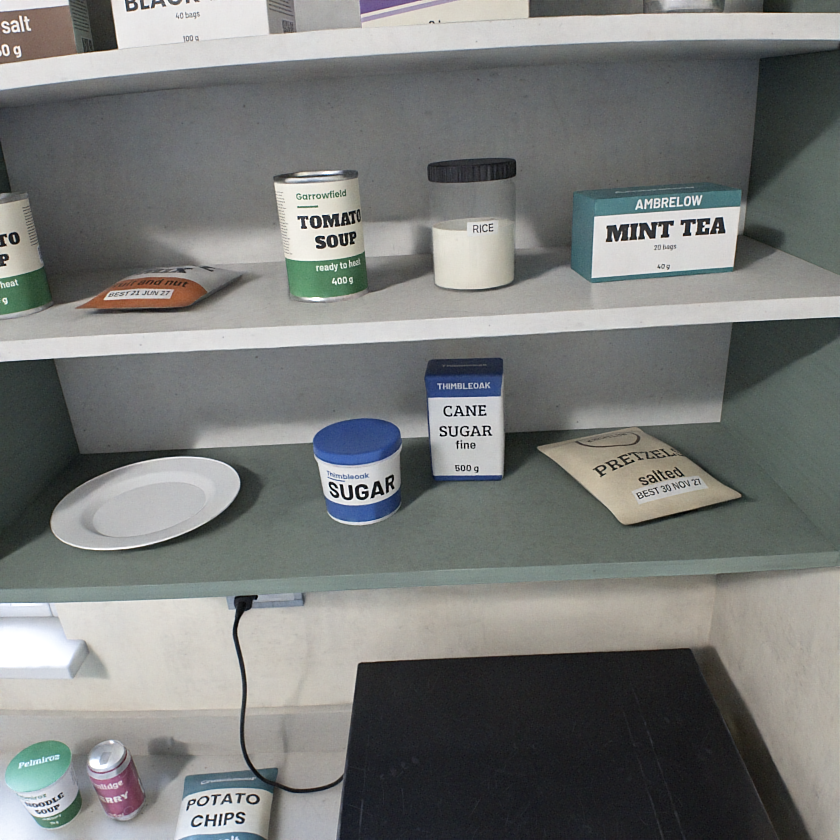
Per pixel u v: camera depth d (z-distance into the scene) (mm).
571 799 756
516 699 891
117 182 797
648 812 734
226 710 1131
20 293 642
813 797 758
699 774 773
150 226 817
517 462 846
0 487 756
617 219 626
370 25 573
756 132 773
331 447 713
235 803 1020
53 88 548
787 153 707
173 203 807
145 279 654
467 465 798
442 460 798
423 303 616
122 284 653
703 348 881
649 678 912
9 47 576
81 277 804
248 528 741
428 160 790
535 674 929
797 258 696
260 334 573
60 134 774
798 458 721
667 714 856
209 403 907
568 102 767
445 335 575
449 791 774
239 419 916
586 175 797
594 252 635
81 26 596
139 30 562
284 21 580
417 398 906
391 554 683
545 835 718
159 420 916
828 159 630
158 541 693
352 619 1068
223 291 698
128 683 1117
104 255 830
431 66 662
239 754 1157
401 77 756
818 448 681
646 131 779
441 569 656
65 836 1014
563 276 681
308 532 727
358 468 699
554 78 757
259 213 812
